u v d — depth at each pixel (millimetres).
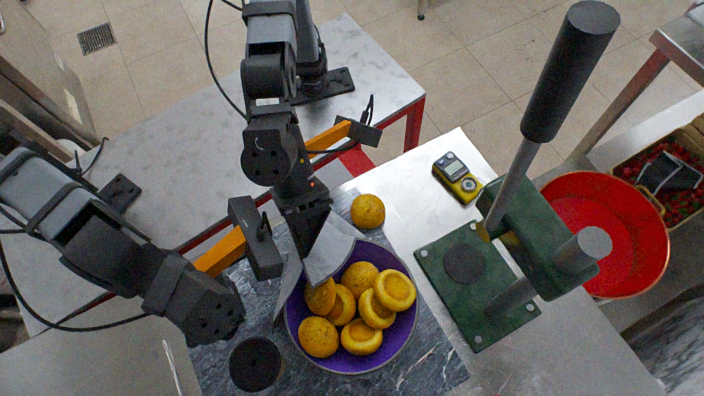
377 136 555
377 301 701
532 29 2251
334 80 1019
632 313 1197
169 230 876
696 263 1489
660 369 1038
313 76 953
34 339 774
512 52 2187
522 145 346
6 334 1625
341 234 780
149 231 877
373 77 1027
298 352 747
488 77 2123
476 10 2324
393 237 833
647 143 1702
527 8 2318
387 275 701
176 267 416
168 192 914
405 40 2247
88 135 1777
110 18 2403
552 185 1226
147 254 445
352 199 869
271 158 478
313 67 879
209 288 401
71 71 2102
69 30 2374
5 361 759
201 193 910
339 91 1000
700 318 1259
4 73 1422
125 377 731
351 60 1052
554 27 2252
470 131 1991
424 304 775
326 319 707
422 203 862
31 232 407
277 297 790
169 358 744
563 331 747
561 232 475
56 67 1818
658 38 1047
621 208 1242
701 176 1551
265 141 470
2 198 452
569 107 287
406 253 819
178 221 884
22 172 461
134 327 776
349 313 695
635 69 2114
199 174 930
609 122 1326
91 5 2455
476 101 2063
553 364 725
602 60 2145
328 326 693
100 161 954
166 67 2230
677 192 1534
